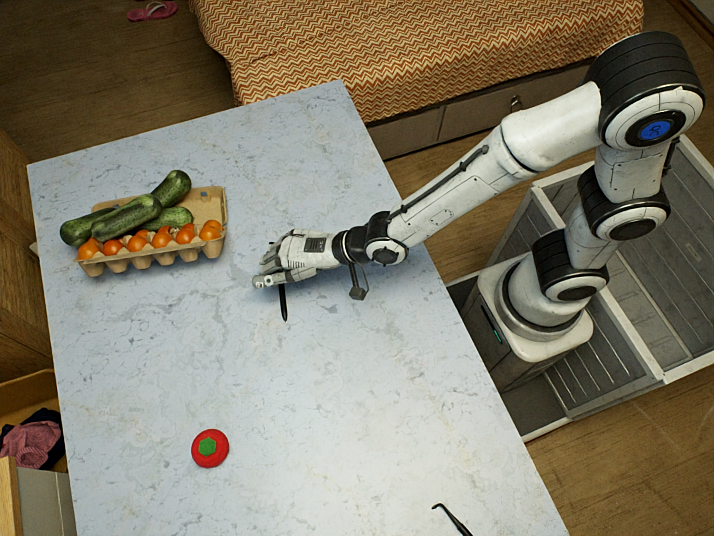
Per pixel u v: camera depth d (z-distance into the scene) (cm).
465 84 183.0
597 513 161.3
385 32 171.9
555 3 179.0
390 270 112.2
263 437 96.7
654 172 70.0
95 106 229.6
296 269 95.0
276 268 96.4
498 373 134.3
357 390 100.8
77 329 105.3
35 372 155.3
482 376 102.4
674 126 58.3
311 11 174.9
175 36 249.3
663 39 57.2
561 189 138.0
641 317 167.4
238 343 104.5
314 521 90.7
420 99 181.0
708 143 225.7
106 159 123.8
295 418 98.3
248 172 122.8
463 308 143.0
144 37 248.7
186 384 100.8
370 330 106.2
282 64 164.2
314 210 118.5
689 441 171.1
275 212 118.1
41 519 100.9
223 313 107.3
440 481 93.9
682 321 161.2
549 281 99.7
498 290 119.4
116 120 226.3
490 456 95.9
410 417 98.7
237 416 98.3
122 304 107.8
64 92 232.9
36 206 117.9
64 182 120.8
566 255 98.6
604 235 81.5
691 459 168.7
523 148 64.6
